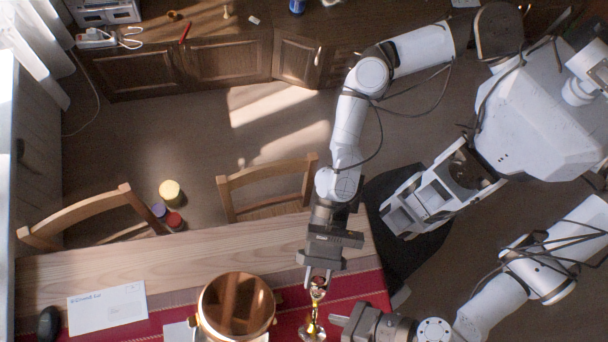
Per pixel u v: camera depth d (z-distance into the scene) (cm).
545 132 81.3
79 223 200.2
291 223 133.5
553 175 86.1
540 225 221.5
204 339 118.8
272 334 121.2
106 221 201.7
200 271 125.7
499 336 199.1
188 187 211.5
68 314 117.9
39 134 178.8
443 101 243.8
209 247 128.5
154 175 212.1
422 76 248.7
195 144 220.1
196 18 187.6
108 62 188.4
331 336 122.4
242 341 107.5
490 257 212.7
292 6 185.4
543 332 201.6
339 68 211.3
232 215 150.7
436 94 245.1
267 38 196.5
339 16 195.4
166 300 121.7
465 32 87.2
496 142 95.2
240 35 190.3
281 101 234.0
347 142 94.7
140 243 127.0
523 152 88.6
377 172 223.9
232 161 218.6
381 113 237.1
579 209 83.2
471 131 102.5
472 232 216.7
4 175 122.6
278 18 191.8
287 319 123.0
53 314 115.3
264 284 120.7
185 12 188.3
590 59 71.3
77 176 208.3
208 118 226.2
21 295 118.7
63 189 205.3
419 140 233.1
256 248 129.7
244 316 112.0
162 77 208.0
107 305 119.6
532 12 222.3
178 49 191.0
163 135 220.3
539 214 223.7
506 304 82.6
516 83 82.6
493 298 83.3
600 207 80.2
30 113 173.7
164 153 216.8
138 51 185.7
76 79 227.4
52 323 114.1
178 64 200.8
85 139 215.6
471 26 88.5
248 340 108.1
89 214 125.4
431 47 89.0
